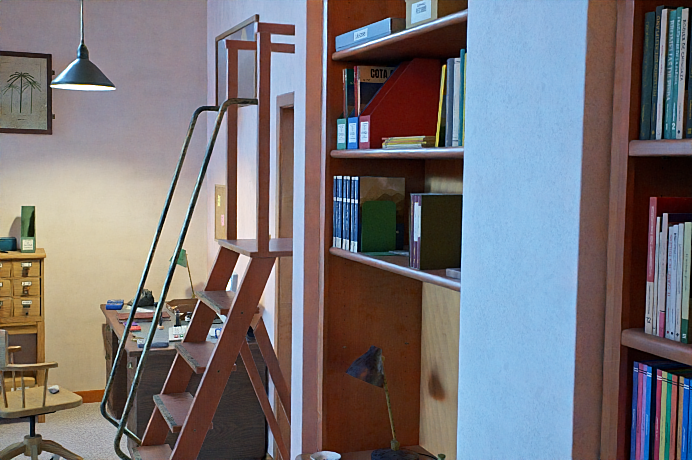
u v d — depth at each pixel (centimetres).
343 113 304.3
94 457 537.8
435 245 242.4
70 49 635.5
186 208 673.4
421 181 318.1
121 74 649.2
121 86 649.8
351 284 311.6
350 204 293.3
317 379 312.1
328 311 309.3
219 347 322.2
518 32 176.5
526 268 174.7
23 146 629.4
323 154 304.2
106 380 648.8
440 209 242.1
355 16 304.5
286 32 321.7
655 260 152.1
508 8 179.9
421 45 261.3
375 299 315.3
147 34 653.6
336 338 311.1
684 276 146.0
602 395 161.2
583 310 160.3
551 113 166.0
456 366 297.6
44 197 636.9
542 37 168.6
